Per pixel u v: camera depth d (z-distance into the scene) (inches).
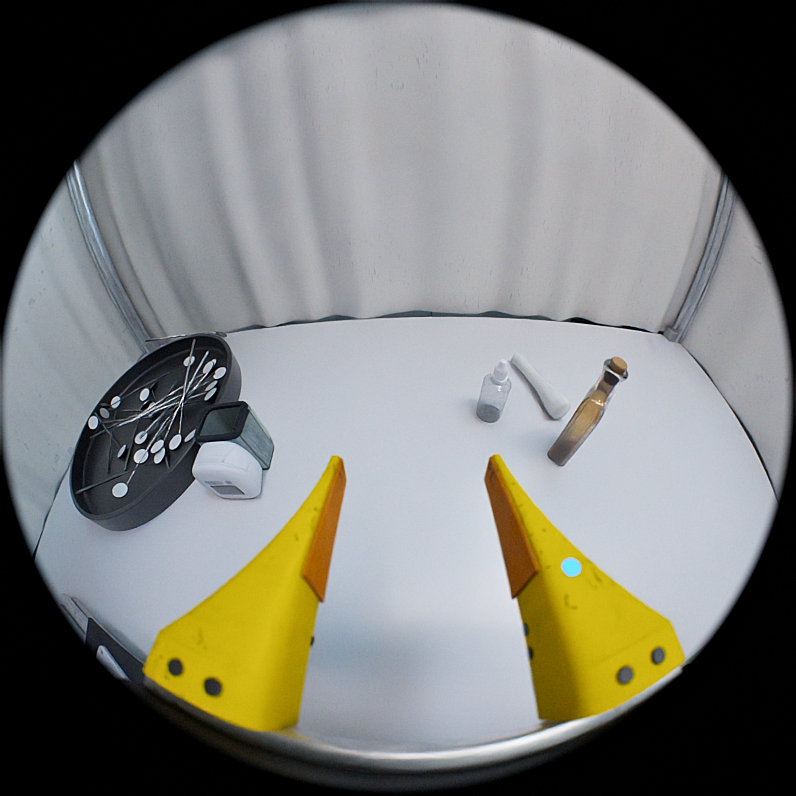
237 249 14.39
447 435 11.44
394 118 9.29
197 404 13.39
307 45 4.97
